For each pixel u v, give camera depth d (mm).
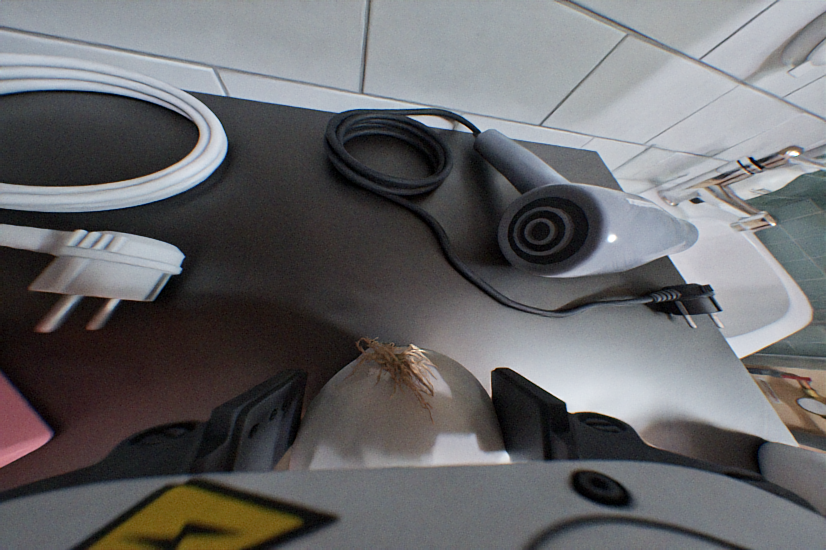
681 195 448
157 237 136
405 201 195
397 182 179
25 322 107
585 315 211
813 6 198
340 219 177
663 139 355
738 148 421
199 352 121
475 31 177
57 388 102
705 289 222
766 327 396
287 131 196
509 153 215
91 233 97
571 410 169
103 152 146
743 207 388
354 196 189
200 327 125
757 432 215
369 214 186
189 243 140
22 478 90
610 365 196
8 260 113
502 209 236
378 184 183
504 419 83
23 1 128
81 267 94
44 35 144
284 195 171
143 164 151
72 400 101
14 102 143
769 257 513
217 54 165
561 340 192
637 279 255
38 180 130
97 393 104
